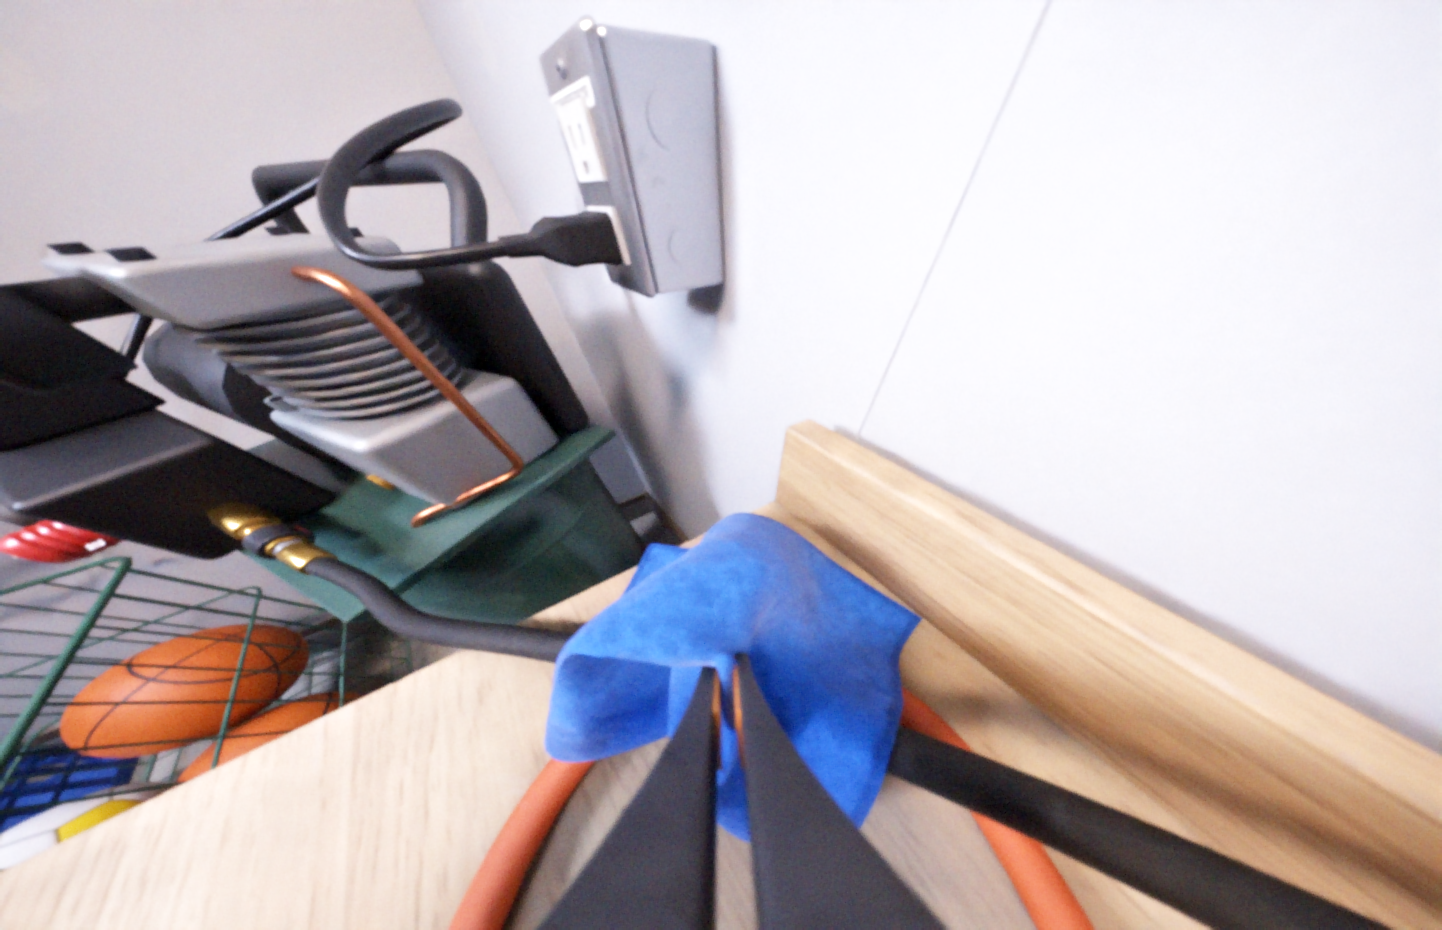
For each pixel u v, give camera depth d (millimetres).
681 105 135
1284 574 89
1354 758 72
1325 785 77
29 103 292
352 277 205
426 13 338
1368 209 58
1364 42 52
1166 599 114
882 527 156
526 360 312
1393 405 65
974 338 116
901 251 117
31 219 327
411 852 117
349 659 900
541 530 399
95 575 552
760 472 318
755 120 132
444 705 150
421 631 170
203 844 120
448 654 902
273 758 138
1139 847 70
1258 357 74
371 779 132
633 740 113
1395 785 69
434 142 416
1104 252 83
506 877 104
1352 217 59
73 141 312
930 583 151
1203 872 66
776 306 180
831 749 101
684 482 615
